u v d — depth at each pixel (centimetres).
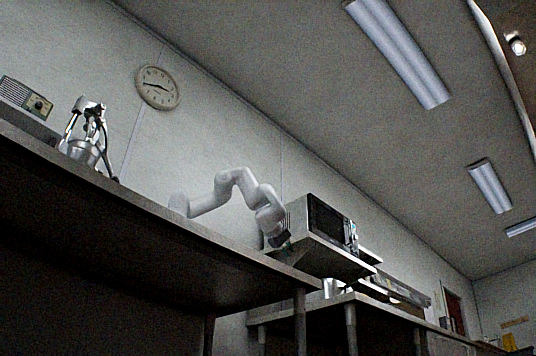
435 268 500.0
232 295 165.6
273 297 164.1
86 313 139.6
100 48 203.7
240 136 275.4
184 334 171.7
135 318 156.2
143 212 104.9
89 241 126.0
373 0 221.6
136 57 224.6
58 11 187.7
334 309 189.3
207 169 234.1
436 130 324.8
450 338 247.4
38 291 128.1
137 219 105.6
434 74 267.7
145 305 163.0
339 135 332.6
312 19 241.5
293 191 299.0
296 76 281.0
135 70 219.6
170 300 163.8
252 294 164.1
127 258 136.3
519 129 319.4
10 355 108.9
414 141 337.2
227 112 275.4
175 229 111.3
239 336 196.7
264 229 147.4
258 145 288.3
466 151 347.0
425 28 242.6
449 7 227.6
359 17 232.2
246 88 290.7
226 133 264.1
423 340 215.5
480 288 620.2
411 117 312.9
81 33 196.1
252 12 237.5
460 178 382.5
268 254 234.0
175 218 108.0
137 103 210.6
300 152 334.1
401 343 224.7
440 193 405.1
